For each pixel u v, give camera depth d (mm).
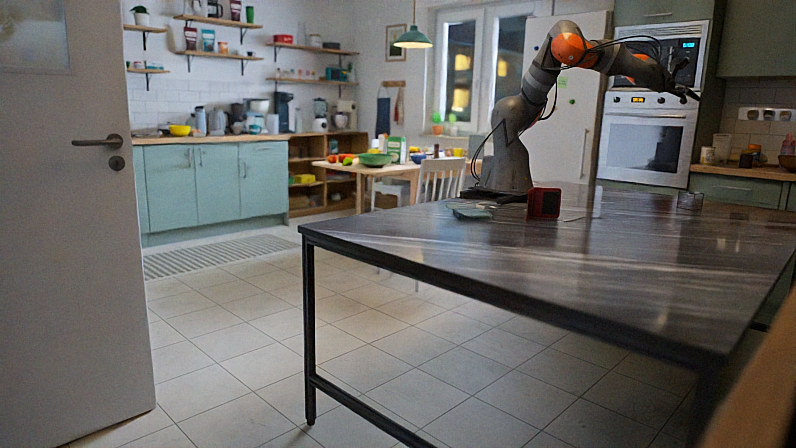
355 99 6004
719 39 3049
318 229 1688
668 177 3143
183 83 4569
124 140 1716
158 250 4081
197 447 1754
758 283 1258
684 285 1230
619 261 1418
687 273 1325
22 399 1611
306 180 5474
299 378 2228
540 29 3530
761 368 569
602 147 3410
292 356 2423
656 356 966
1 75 1434
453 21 4984
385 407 2031
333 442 1807
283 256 4021
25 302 1575
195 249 4125
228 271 3622
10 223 1511
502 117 2303
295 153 5572
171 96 4513
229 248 4182
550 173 3634
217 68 4778
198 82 4666
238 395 2082
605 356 2507
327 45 5441
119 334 1812
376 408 2022
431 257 1407
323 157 5539
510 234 1695
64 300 1659
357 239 1575
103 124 1658
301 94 5502
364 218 1875
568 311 1073
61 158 1584
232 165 4466
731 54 3031
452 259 1394
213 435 1822
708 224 1942
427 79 5235
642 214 2101
